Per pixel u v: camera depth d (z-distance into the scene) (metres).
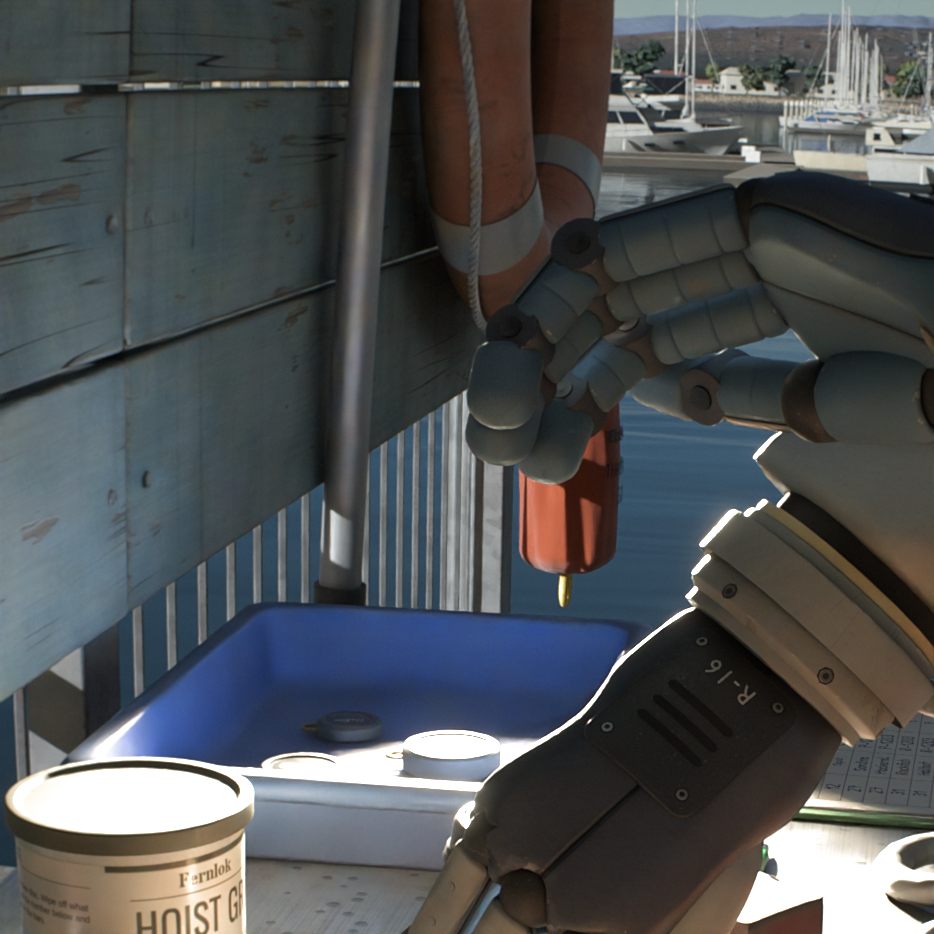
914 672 0.528
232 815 0.898
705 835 0.519
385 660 1.390
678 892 0.516
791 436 0.549
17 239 1.051
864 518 0.518
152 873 0.880
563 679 1.380
